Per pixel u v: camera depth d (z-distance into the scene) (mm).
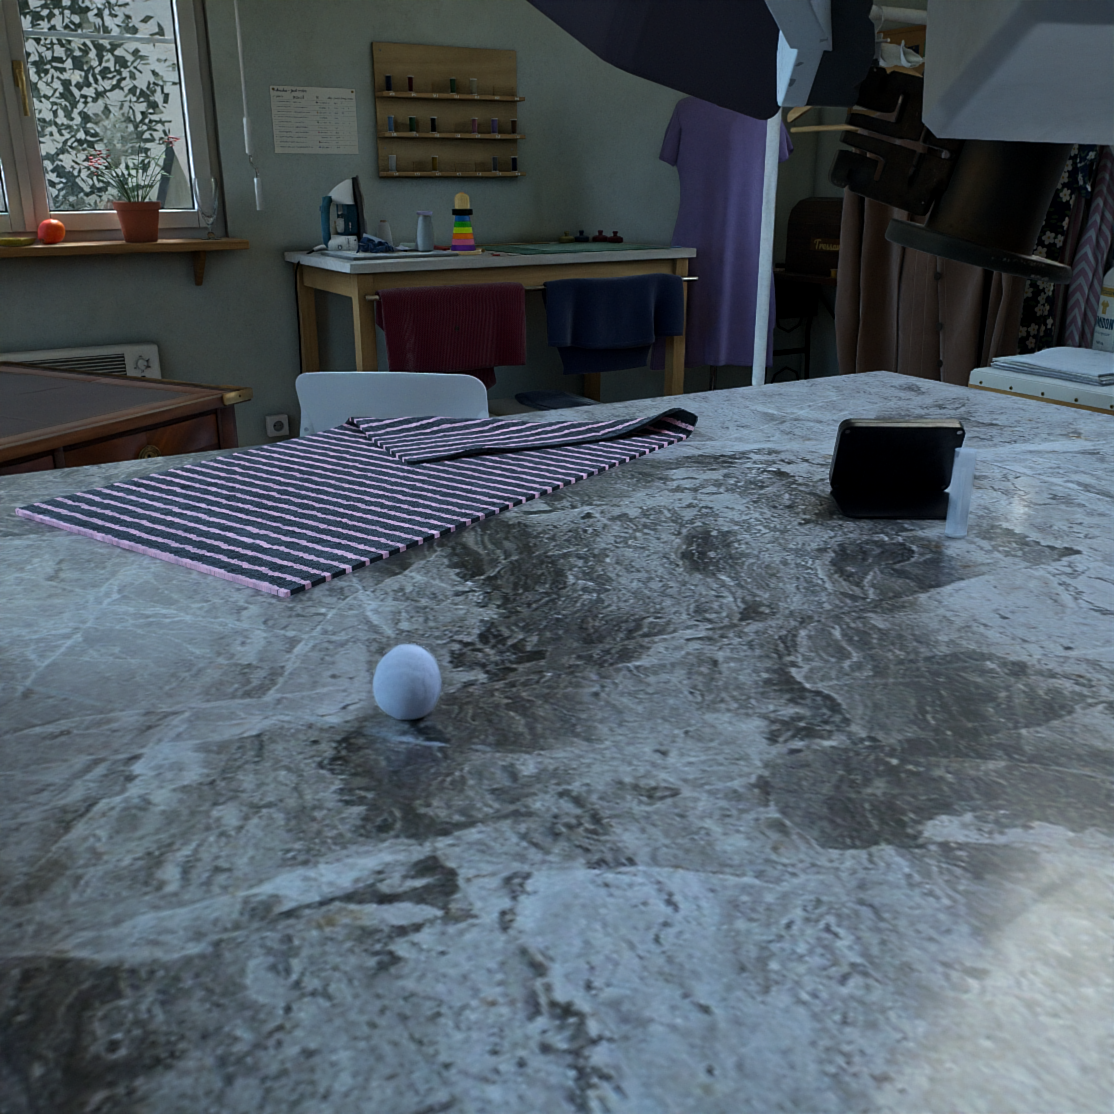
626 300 3617
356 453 1064
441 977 372
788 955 382
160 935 393
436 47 3771
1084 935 392
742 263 3974
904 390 1391
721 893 416
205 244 3413
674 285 3712
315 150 3668
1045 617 674
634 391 4645
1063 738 529
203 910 407
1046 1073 332
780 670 603
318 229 3752
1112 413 1779
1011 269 202
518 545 809
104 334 3493
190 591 721
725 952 384
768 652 626
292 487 948
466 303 3330
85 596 713
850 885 420
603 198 4298
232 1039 346
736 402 1320
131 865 434
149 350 3488
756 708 560
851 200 2430
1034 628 658
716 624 665
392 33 3692
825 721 547
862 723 544
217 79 3451
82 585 732
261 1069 334
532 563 772
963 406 1293
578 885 421
